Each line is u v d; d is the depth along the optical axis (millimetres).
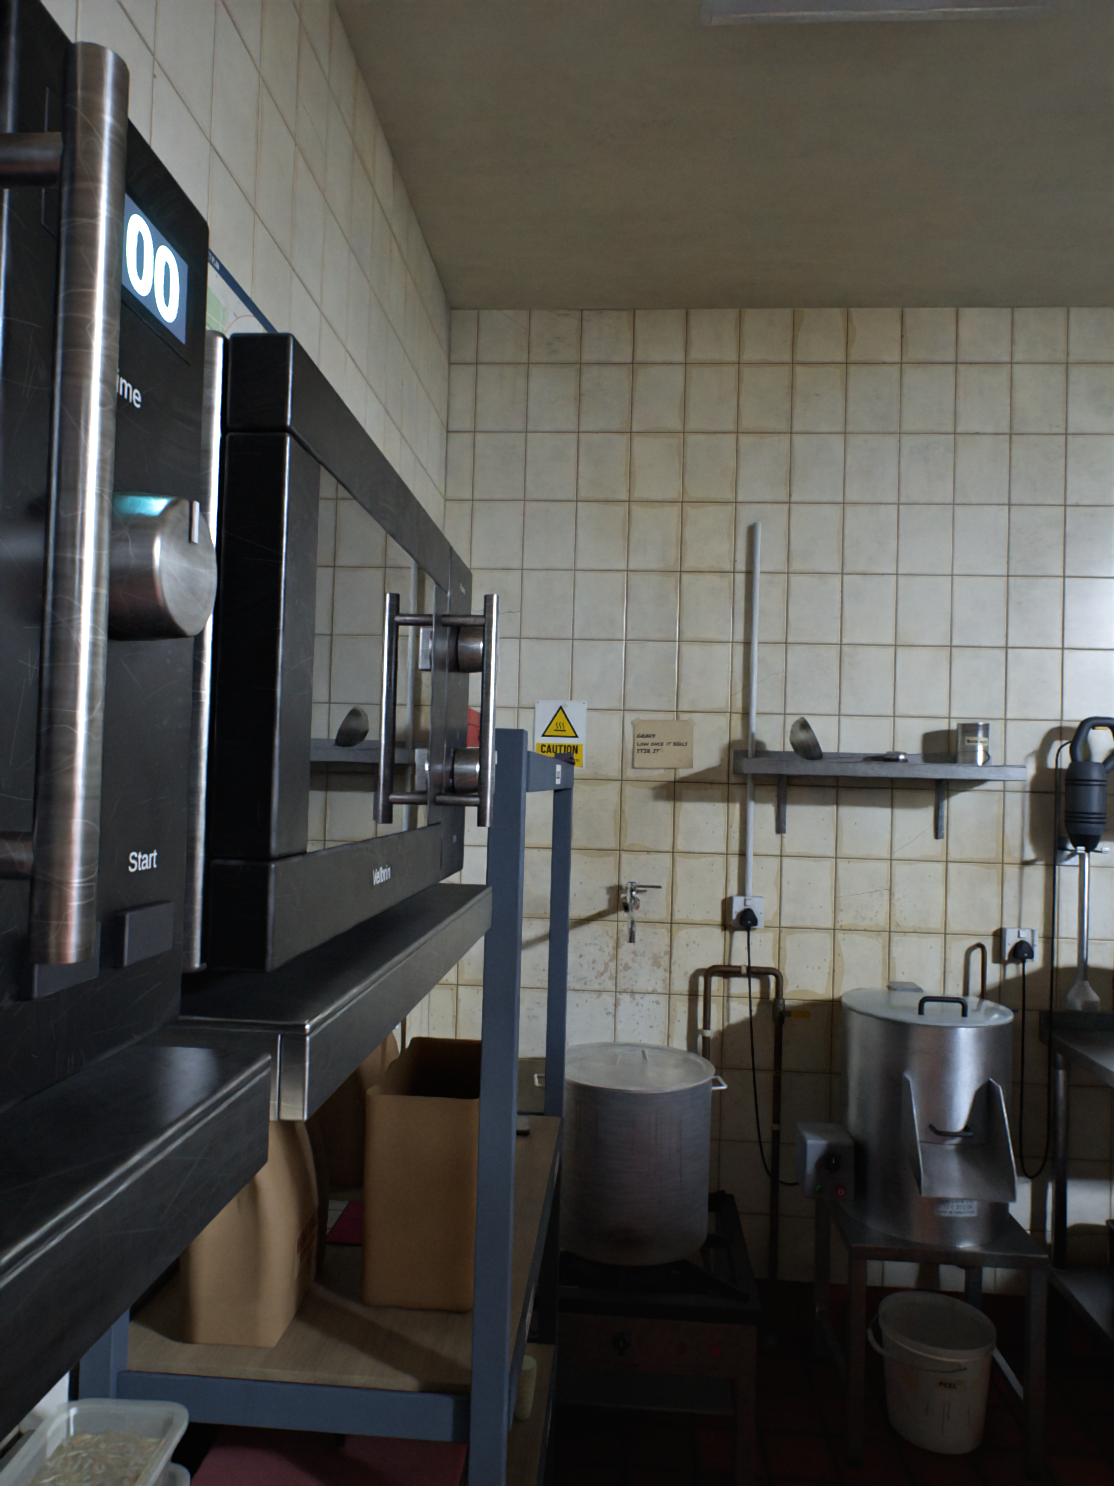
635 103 2017
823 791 2821
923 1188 2166
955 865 2790
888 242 2502
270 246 1501
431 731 740
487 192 2338
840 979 2805
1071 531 2791
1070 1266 2705
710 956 2832
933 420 2826
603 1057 2479
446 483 2921
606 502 2886
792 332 2862
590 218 2434
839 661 2829
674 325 2885
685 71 1922
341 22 1818
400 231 2300
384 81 1974
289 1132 1191
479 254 2617
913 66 1891
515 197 2355
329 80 1760
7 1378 203
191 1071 326
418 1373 1043
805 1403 2489
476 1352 992
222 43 1313
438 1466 1136
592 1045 2608
